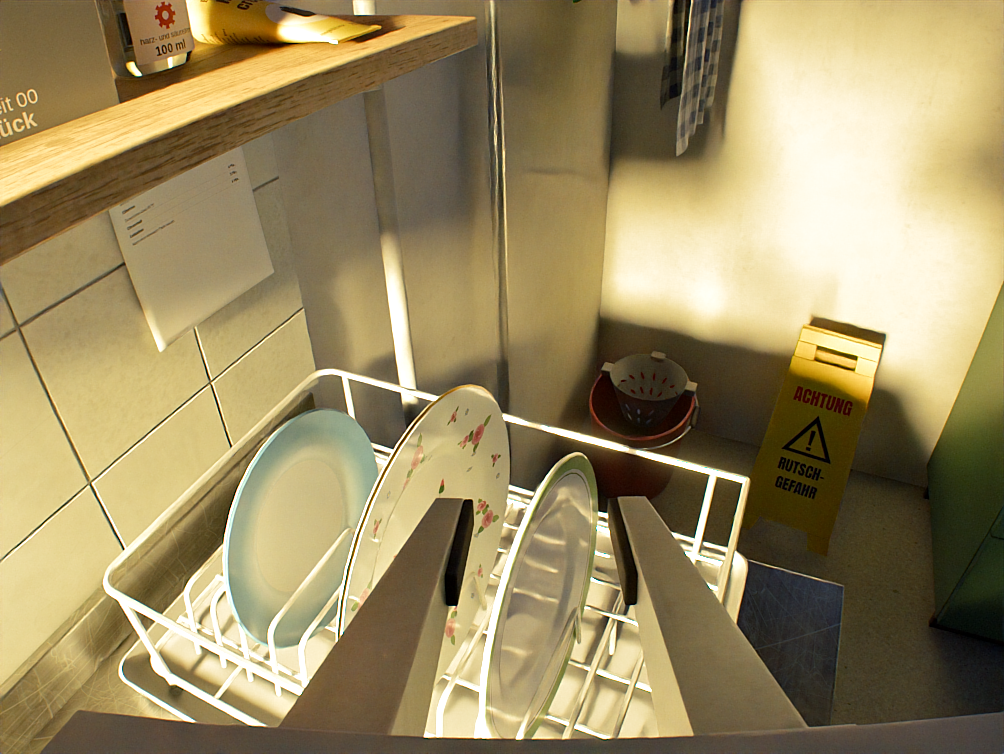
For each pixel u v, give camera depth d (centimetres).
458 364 120.5
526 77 119.1
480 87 104.0
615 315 207.8
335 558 58.2
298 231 73.0
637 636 58.7
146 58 33.3
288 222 71.1
